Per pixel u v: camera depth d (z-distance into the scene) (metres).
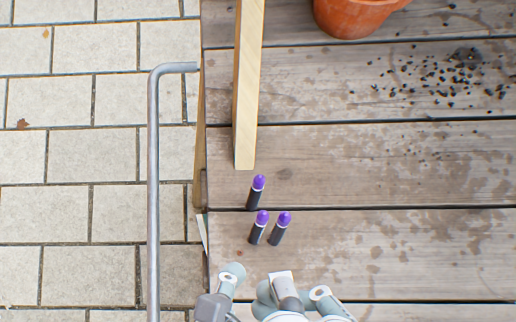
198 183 1.547
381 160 0.756
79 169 1.782
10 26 1.951
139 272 1.683
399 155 0.755
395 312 0.704
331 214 0.744
